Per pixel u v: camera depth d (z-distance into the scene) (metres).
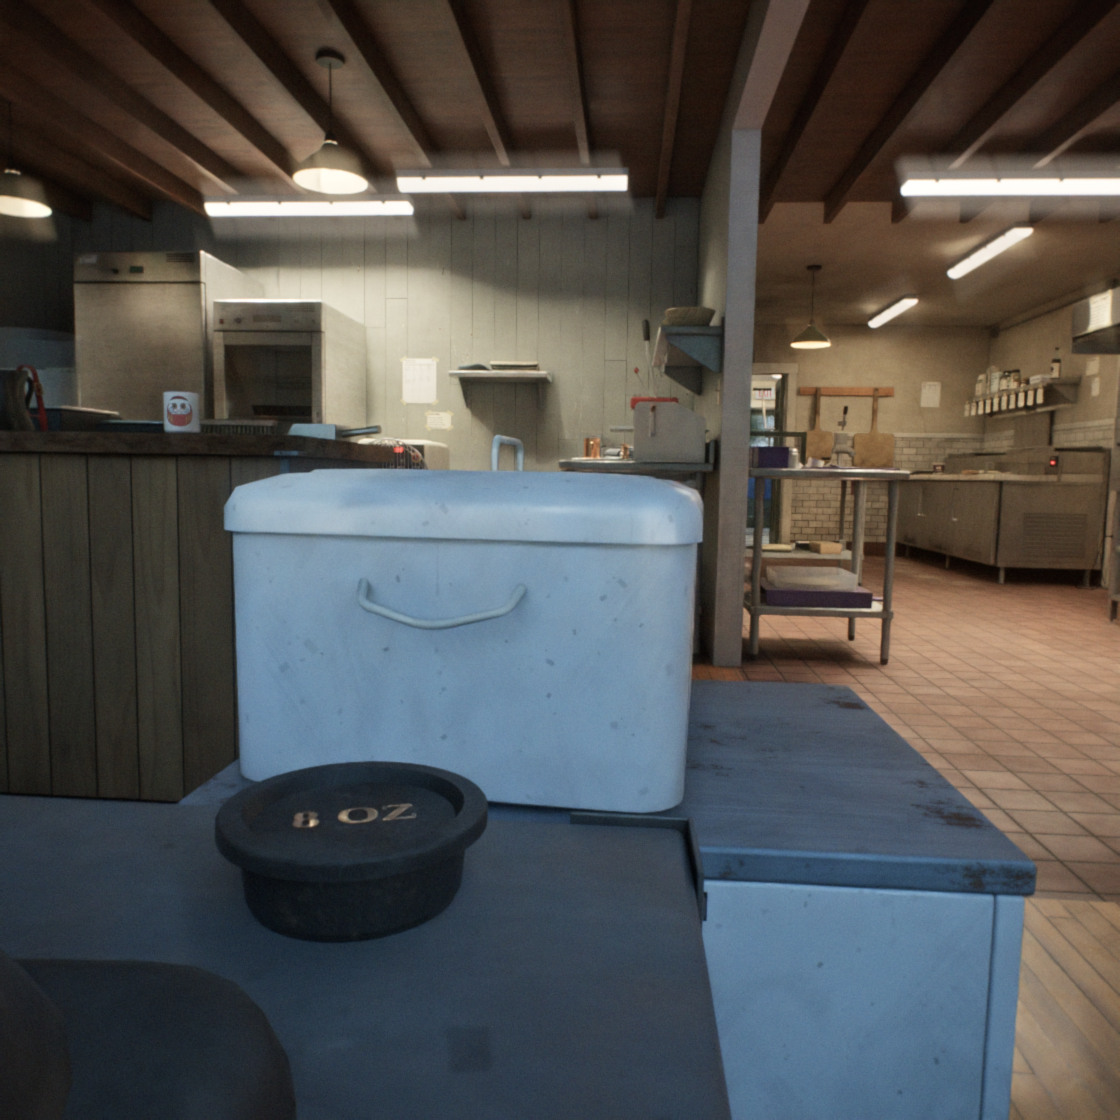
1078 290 7.626
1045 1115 1.145
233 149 4.680
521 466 0.813
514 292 5.472
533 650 0.576
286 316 4.765
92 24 3.381
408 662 0.592
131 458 1.879
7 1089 0.070
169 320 4.799
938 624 5.119
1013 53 3.477
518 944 0.166
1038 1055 1.266
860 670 3.833
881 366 9.606
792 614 3.958
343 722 0.604
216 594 1.891
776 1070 0.552
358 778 0.206
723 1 3.140
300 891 0.163
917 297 7.981
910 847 0.548
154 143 4.613
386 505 0.581
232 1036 0.087
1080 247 6.293
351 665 0.599
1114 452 5.152
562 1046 0.136
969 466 8.890
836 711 0.868
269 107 4.130
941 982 0.539
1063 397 7.845
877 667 3.902
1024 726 2.992
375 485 0.595
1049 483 7.069
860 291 7.897
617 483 0.579
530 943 0.166
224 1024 0.088
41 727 1.952
